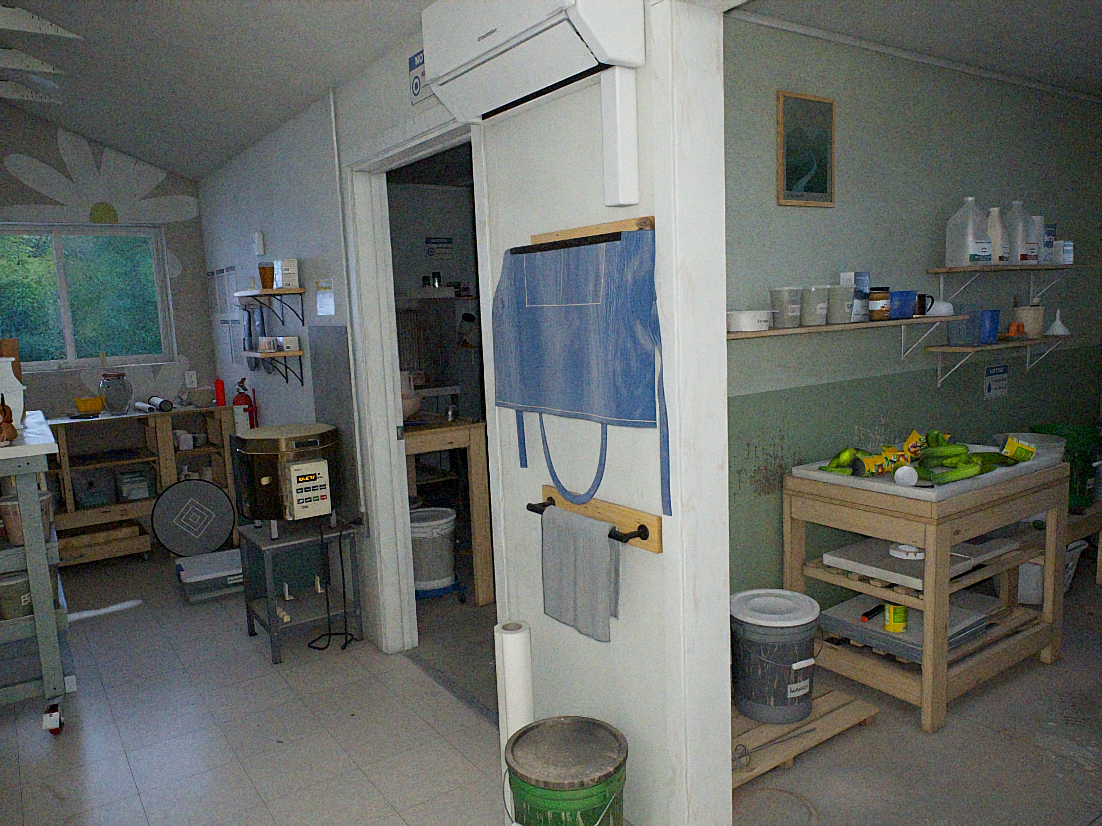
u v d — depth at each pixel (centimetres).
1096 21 305.9
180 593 444.0
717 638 198.4
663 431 179.7
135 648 372.0
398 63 281.1
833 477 295.2
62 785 264.0
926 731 273.7
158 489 544.5
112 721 304.9
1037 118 399.2
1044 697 293.8
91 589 456.9
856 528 287.4
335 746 280.8
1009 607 329.3
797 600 285.5
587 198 204.2
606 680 221.6
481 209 244.4
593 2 171.3
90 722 304.8
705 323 186.1
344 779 260.7
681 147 177.0
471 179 500.3
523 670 219.8
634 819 218.4
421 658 347.9
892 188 337.4
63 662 312.3
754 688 274.5
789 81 296.1
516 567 254.7
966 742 267.0
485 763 266.5
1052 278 423.0
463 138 265.3
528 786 195.5
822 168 309.4
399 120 285.6
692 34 175.8
